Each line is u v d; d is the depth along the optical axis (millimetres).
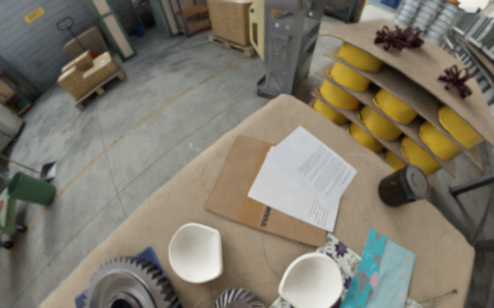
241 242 290
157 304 193
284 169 362
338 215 312
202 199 333
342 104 759
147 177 1163
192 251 269
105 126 1479
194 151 1284
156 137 1367
